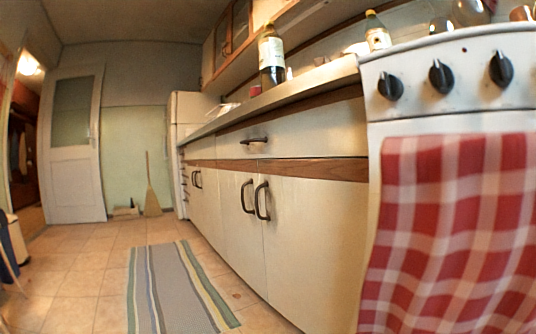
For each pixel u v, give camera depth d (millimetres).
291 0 763
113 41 1818
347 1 684
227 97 2186
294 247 510
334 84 346
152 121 2285
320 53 1039
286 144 511
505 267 58
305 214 468
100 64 1645
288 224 526
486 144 90
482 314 61
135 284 796
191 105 2041
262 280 679
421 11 499
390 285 167
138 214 2015
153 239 1477
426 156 139
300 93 408
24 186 1574
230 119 692
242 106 610
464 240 105
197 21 2003
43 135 1262
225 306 739
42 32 716
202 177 1225
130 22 1604
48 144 1296
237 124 739
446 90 150
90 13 1105
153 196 2157
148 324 528
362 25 774
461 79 138
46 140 1274
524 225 50
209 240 1260
